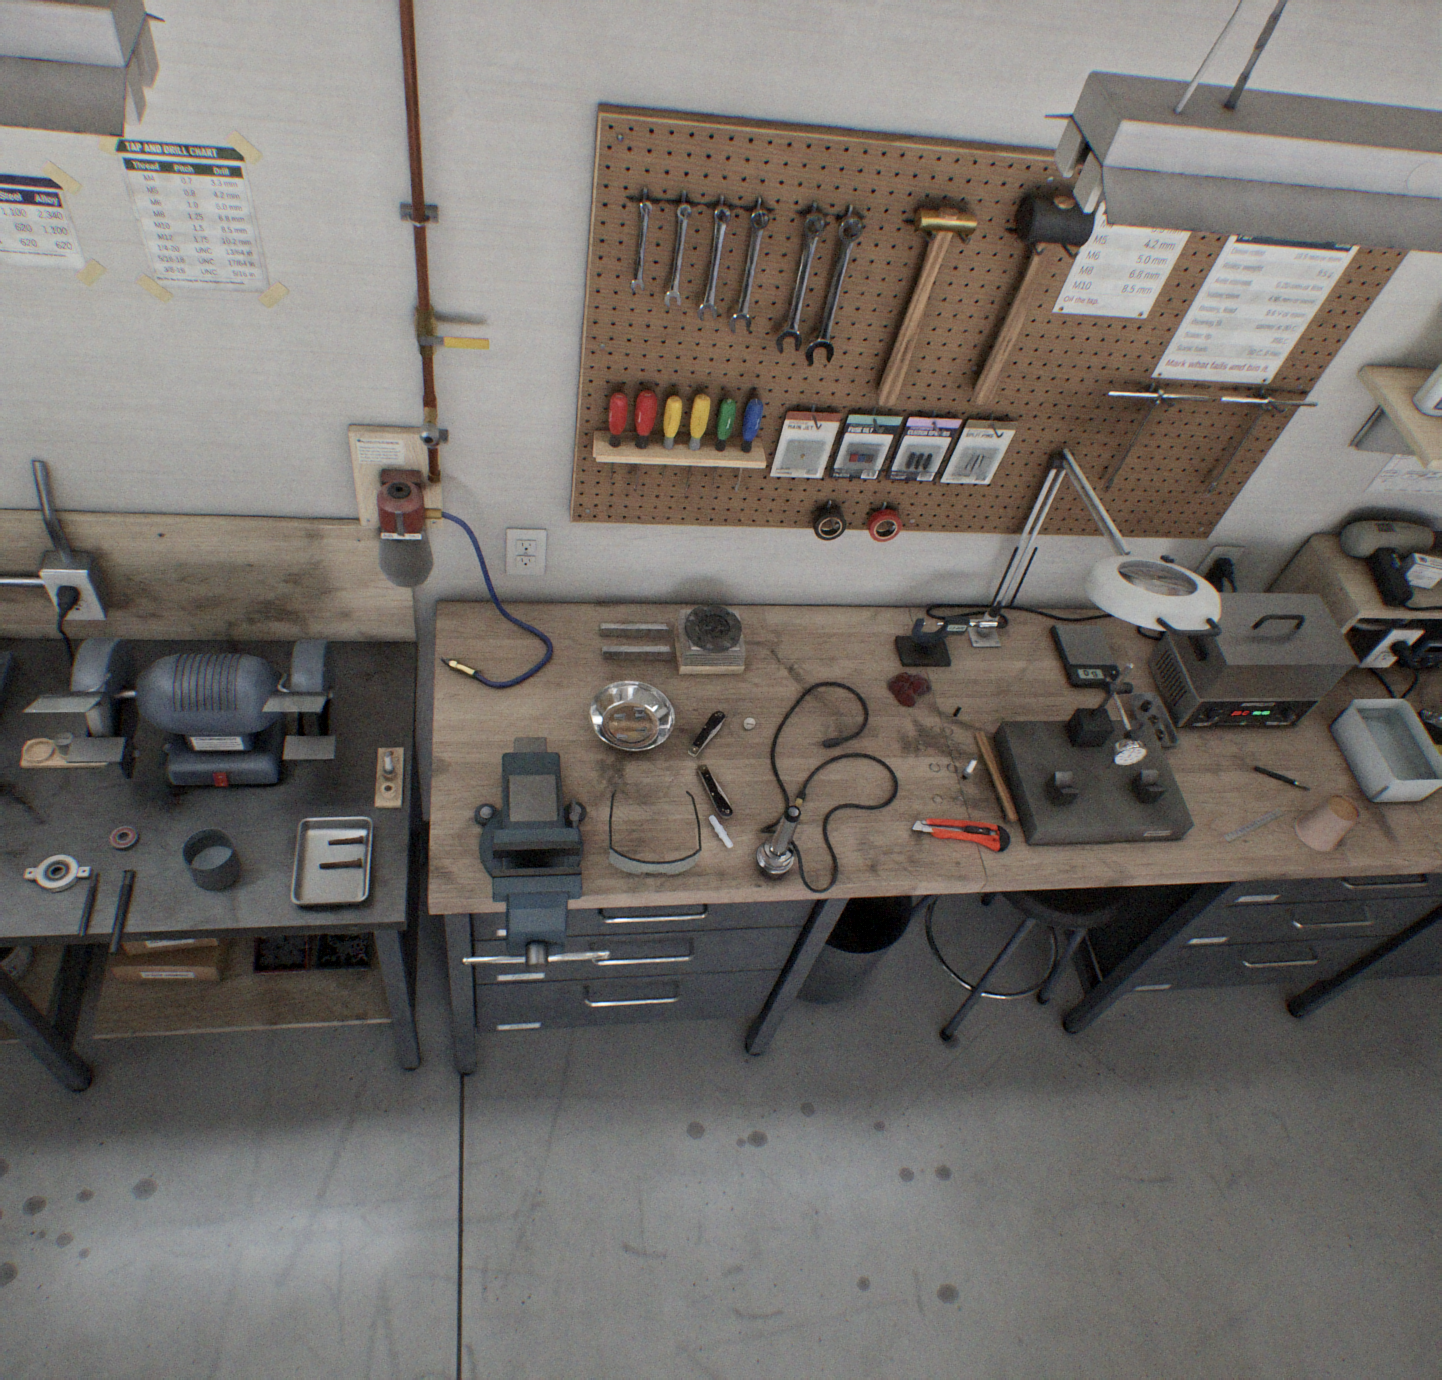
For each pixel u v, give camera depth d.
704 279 1.577
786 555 2.090
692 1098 2.495
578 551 2.016
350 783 1.926
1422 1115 2.745
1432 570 2.132
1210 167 0.985
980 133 1.479
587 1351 2.171
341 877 1.820
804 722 2.032
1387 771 2.074
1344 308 1.754
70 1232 2.156
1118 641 2.282
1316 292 1.720
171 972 2.247
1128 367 1.796
